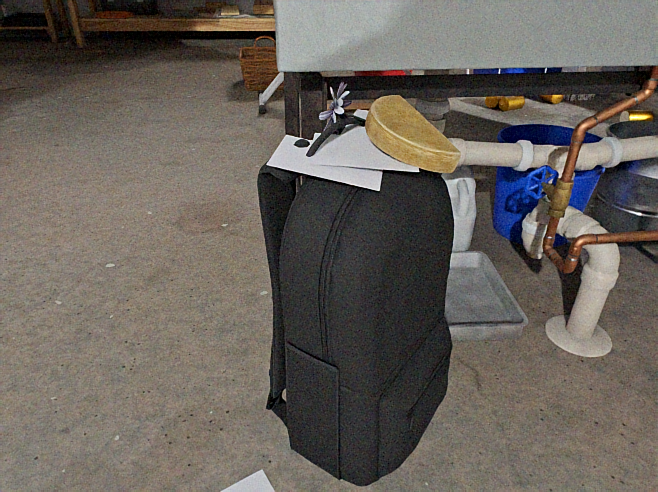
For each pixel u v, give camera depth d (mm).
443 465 718
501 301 1045
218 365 887
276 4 564
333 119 603
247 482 690
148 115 2230
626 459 731
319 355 582
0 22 3871
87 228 1318
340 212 516
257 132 2039
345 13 578
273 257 626
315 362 580
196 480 694
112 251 1219
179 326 978
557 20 614
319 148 562
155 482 691
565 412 805
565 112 2349
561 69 2689
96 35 4148
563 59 640
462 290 1088
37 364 884
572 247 778
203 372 871
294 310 567
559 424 784
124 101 2431
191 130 2051
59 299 1049
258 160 1764
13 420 779
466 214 1180
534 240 1000
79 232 1299
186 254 1210
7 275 1124
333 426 614
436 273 660
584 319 921
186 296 1063
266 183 565
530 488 689
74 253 1209
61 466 711
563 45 631
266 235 606
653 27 634
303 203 532
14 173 1635
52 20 3836
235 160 1761
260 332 965
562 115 2304
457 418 791
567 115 2305
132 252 1216
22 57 3375
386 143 530
